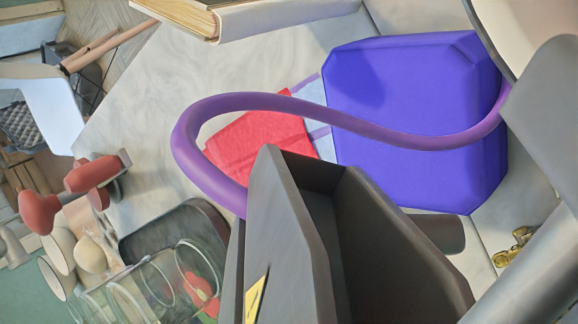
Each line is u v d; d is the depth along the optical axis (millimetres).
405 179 282
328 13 279
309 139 363
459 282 65
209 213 489
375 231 93
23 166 3156
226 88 411
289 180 84
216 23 213
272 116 381
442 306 66
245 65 386
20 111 2184
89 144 624
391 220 88
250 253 93
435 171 267
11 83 1570
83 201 968
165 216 567
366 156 291
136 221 634
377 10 298
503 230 316
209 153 461
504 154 282
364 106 275
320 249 59
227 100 161
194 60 420
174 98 461
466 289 64
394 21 295
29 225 540
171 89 458
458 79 236
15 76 1286
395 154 278
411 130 264
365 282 92
